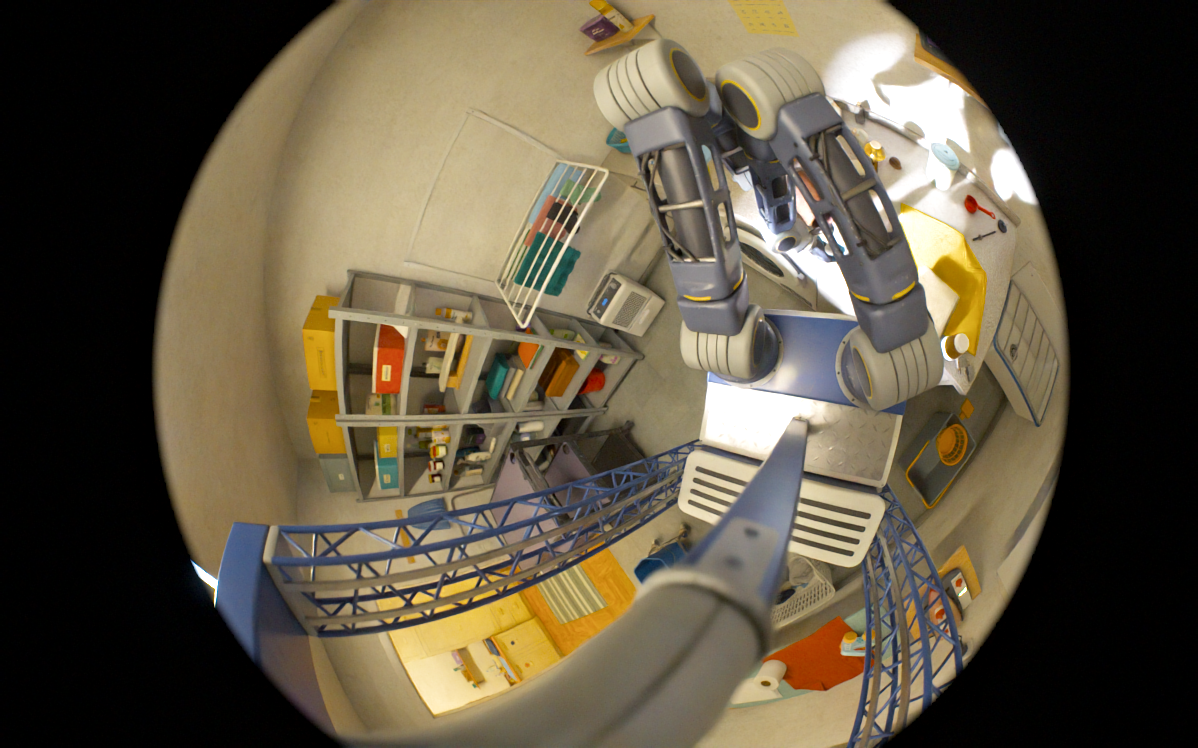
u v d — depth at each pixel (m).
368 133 0.526
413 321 0.901
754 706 0.490
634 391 2.159
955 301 0.302
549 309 1.803
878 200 0.450
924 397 0.816
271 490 0.562
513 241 1.299
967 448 0.490
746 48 0.455
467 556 0.225
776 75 0.122
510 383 1.620
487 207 1.118
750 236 0.942
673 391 1.925
